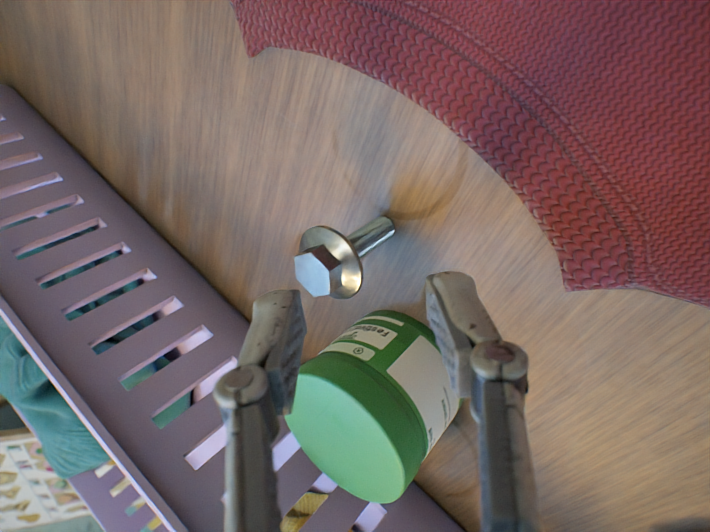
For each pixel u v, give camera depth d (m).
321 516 0.225
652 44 0.104
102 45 0.262
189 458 0.508
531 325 0.164
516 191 0.142
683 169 0.111
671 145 0.110
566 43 0.115
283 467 0.235
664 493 0.158
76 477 0.486
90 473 0.493
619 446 0.162
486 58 0.131
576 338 0.155
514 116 0.133
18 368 0.314
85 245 0.290
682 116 0.106
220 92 0.214
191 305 0.284
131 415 0.230
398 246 0.187
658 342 0.138
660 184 0.115
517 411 0.085
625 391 0.151
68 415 0.332
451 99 0.143
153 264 0.296
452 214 0.164
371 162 0.177
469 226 0.162
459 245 0.168
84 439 0.339
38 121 0.355
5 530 0.860
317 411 0.181
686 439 0.145
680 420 0.144
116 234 0.304
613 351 0.148
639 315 0.138
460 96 0.141
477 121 0.140
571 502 0.188
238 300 0.290
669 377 0.140
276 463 0.354
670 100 0.106
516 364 0.093
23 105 0.362
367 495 0.185
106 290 0.276
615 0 0.104
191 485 0.217
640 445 0.156
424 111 0.154
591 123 0.119
